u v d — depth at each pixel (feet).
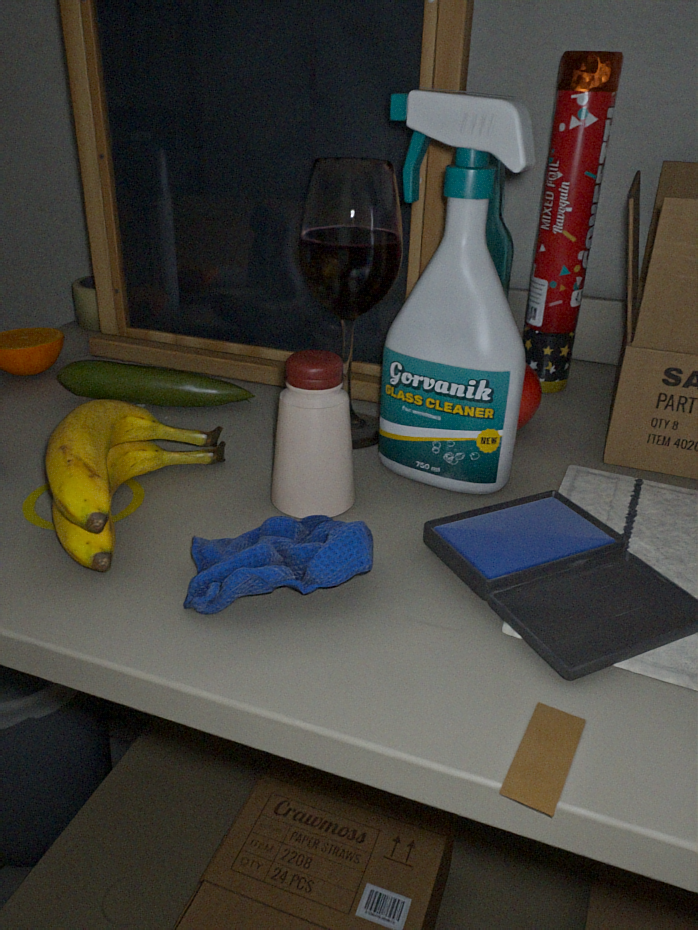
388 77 2.062
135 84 2.324
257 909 2.629
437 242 2.129
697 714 1.228
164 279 2.583
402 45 2.016
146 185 2.456
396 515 1.757
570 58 2.062
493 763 1.129
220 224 2.423
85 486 1.446
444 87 1.955
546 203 2.249
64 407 2.258
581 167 2.153
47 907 3.170
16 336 2.466
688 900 3.128
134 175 2.456
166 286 2.592
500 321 1.677
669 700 1.254
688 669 1.310
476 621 1.422
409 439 1.852
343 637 1.372
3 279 3.623
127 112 2.372
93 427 1.613
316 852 2.826
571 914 3.205
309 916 2.611
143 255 2.572
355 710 1.215
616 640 1.354
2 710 3.462
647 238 2.570
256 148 2.276
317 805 3.008
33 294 3.598
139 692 1.295
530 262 2.737
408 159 1.656
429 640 1.371
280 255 2.395
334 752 1.185
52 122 3.176
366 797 3.049
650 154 2.462
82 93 2.317
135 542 1.627
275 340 2.532
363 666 1.306
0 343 2.394
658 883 3.191
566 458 2.046
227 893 2.678
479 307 1.668
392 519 1.740
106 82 2.355
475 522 1.631
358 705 1.225
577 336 2.725
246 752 3.920
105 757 4.209
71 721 3.776
